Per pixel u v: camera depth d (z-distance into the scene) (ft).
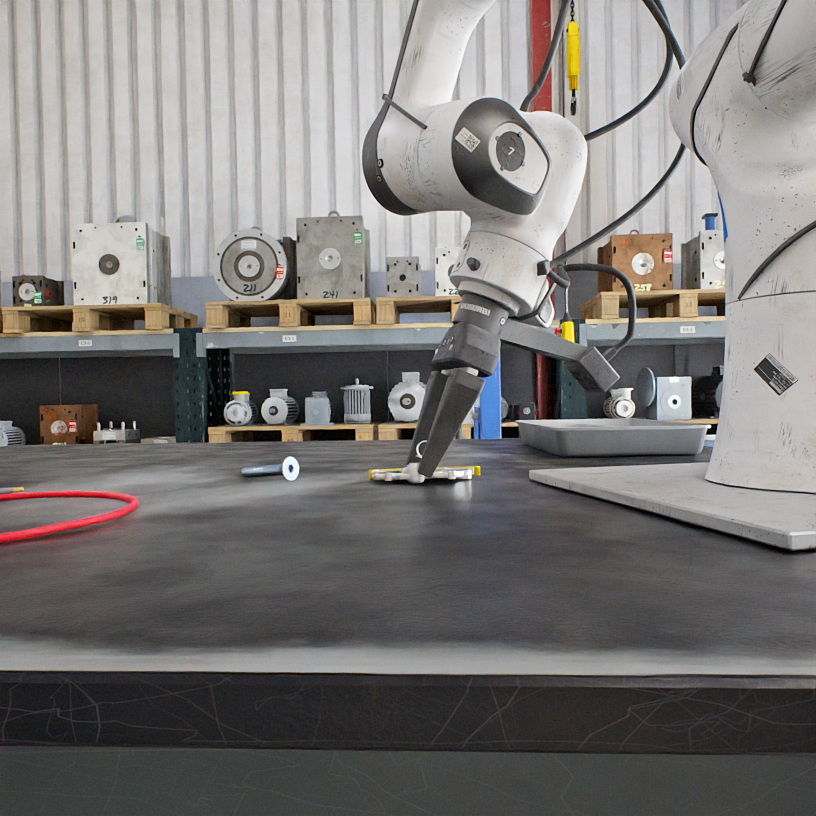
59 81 15.800
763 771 0.757
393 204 2.238
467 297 2.175
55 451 3.901
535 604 0.871
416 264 13.157
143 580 1.022
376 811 0.783
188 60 15.542
